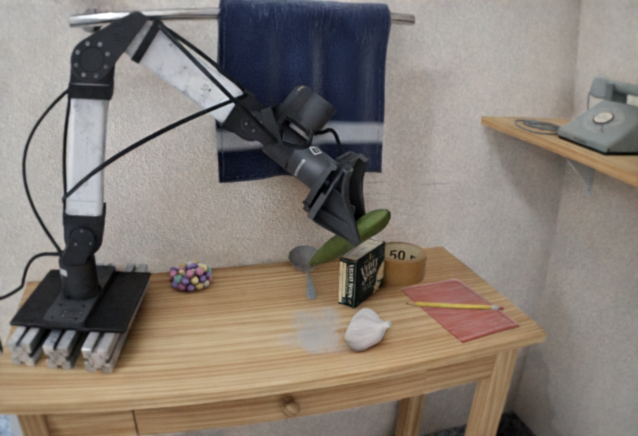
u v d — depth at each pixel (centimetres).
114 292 86.1
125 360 76.2
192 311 91.1
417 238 121.0
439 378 87.5
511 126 103.8
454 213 121.7
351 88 94.0
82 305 79.4
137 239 102.9
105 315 79.1
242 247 109.8
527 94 117.2
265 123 79.6
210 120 99.6
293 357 79.8
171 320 88.0
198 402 71.2
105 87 71.8
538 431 139.9
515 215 127.2
